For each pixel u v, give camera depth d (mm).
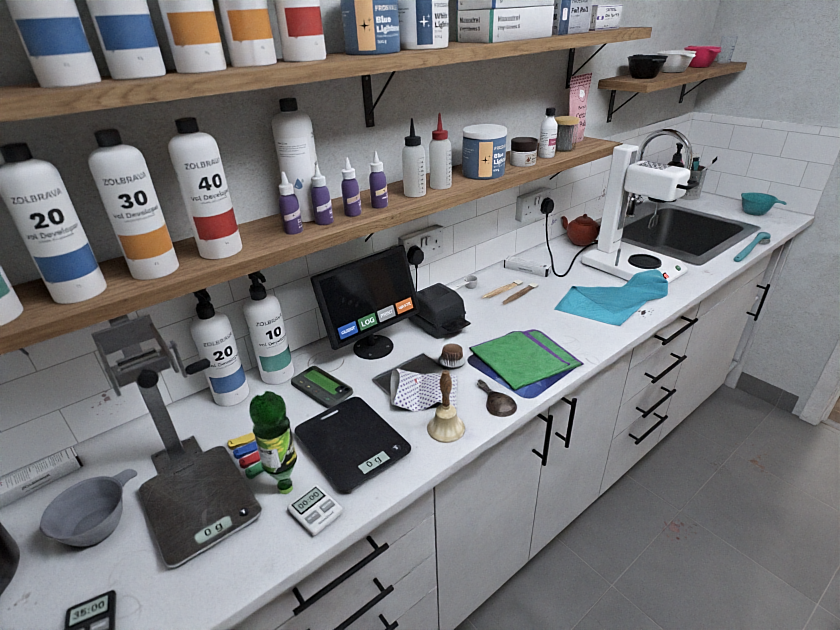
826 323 2073
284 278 1229
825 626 1535
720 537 1800
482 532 1291
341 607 1010
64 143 859
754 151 2051
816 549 1746
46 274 795
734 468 2058
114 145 789
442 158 1213
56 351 975
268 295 1142
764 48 1908
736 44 1974
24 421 989
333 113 1144
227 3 831
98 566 828
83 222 923
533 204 1681
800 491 1950
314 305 1319
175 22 784
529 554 1581
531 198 1661
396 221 1130
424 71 1251
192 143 843
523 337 1323
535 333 1346
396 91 1224
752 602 1604
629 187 1516
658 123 2035
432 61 1021
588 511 1916
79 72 725
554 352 1267
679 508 1909
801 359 2199
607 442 1617
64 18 694
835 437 2176
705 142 2186
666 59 1734
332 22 1061
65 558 843
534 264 1643
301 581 892
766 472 2034
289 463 882
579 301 1486
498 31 1150
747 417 2301
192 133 857
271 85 842
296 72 860
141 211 830
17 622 756
